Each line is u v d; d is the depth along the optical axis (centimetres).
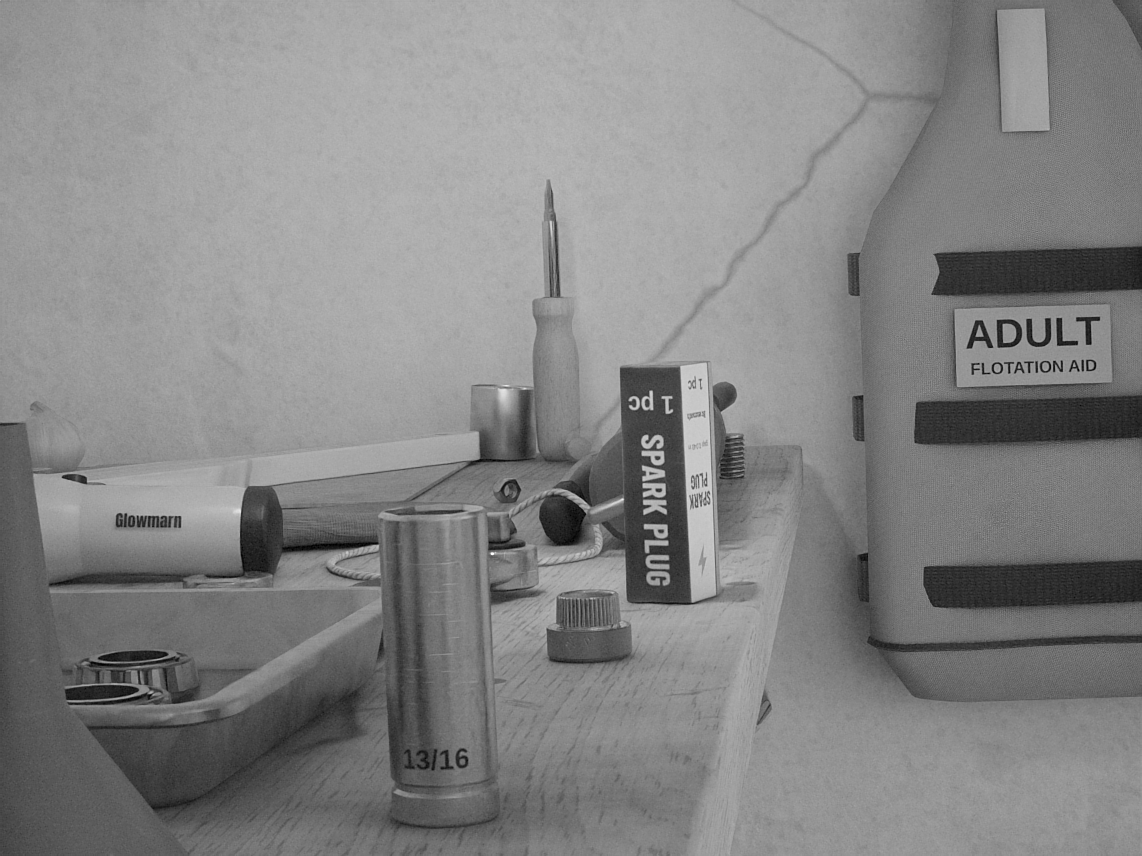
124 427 189.2
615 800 71.5
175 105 186.9
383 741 81.1
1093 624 173.6
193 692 87.6
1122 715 183.9
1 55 187.8
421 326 186.5
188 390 188.5
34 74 187.7
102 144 187.6
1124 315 171.2
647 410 107.4
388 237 186.2
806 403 184.3
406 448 169.8
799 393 184.3
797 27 182.1
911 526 173.9
